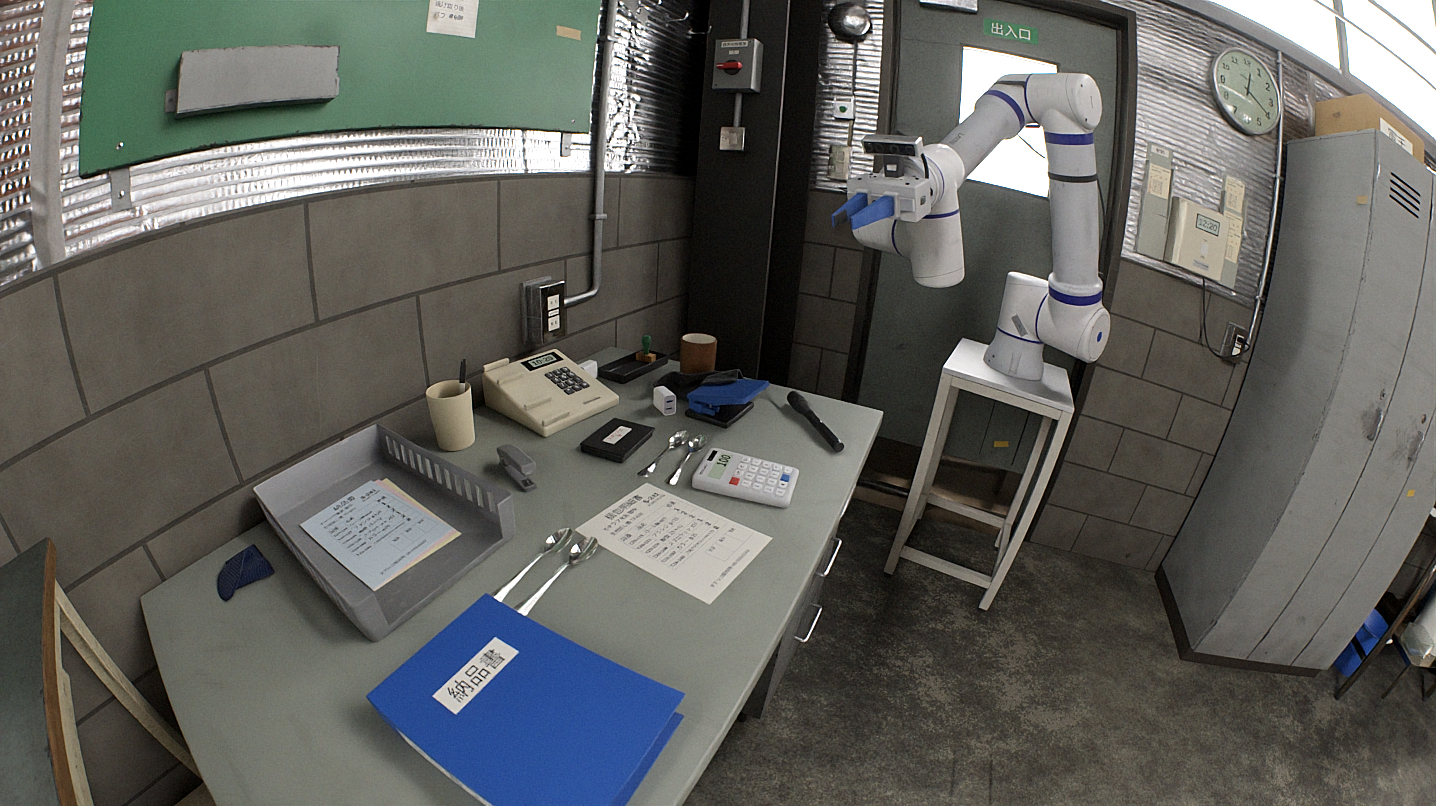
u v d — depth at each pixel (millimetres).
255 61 335
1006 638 1320
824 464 865
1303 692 712
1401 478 455
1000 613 1425
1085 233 928
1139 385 1376
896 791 889
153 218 310
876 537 1813
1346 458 606
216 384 463
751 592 580
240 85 332
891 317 1854
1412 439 412
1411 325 366
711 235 1541
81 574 244
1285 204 807
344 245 619
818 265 1798
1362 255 459
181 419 414
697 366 1130
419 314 801
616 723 360
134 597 329
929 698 1143
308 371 615
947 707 1108
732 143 1353
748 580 599
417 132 667
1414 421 401
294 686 338
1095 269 979
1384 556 512
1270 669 867
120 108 198
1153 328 1288
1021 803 793
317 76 430
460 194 802
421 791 290
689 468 827
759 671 478
